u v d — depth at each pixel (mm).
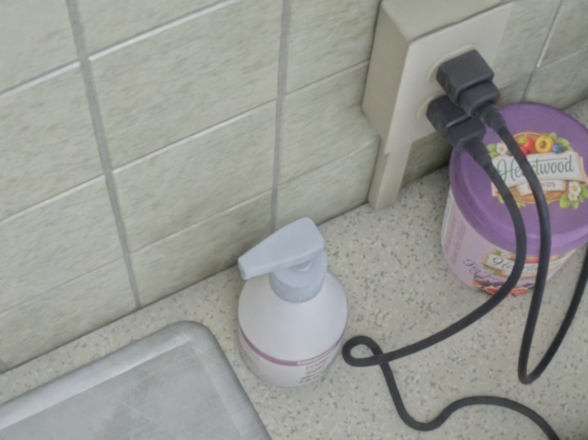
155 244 673
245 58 543
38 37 444
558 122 699
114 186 587
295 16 533
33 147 512
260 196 692
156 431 700
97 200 588
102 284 683
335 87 618
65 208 577
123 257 668
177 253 701
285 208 729
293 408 714
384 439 706
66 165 541
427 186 799
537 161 683
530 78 758
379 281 761
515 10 650
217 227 698
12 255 590
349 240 775
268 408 713
